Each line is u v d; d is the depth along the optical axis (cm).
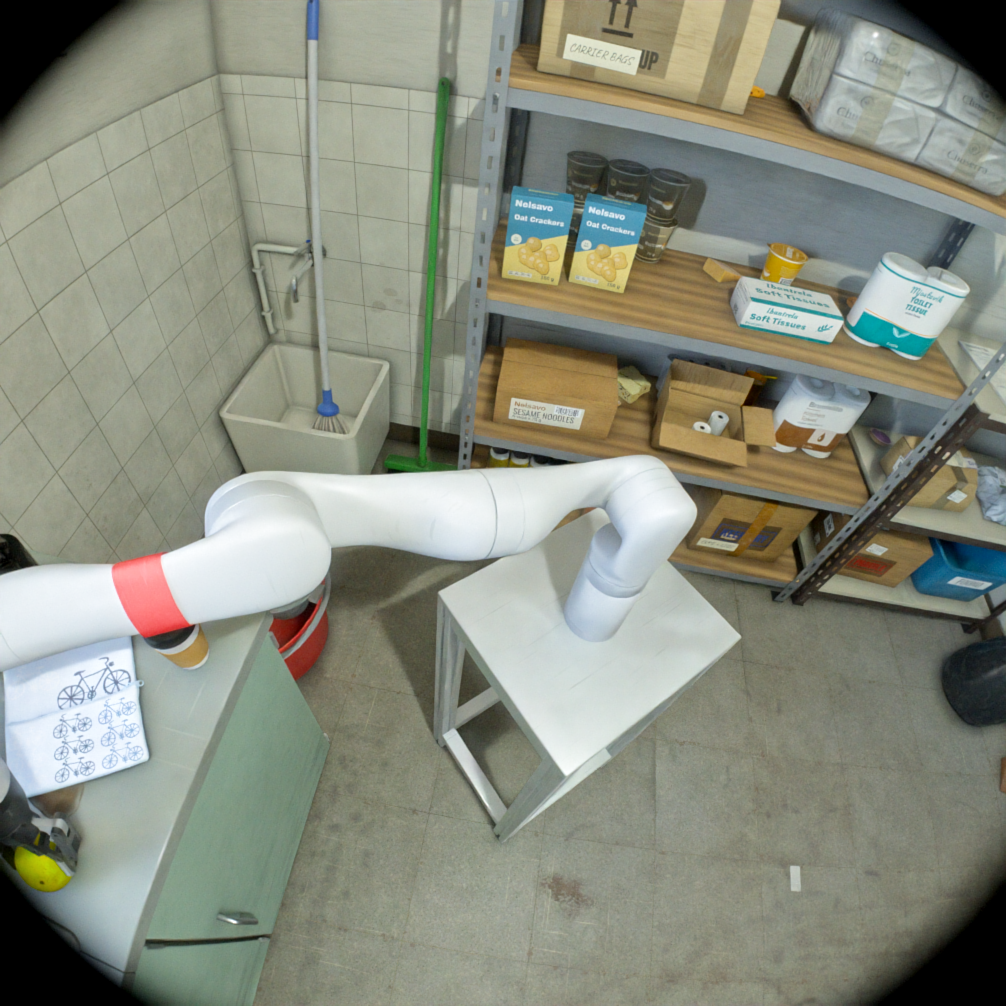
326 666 158.4
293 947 113.2
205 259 142.1
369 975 111.8
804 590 186.0
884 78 80.3
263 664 83.6
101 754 60.3
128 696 64.8
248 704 80.1
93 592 35.8
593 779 147.0
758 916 127.5
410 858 129.4
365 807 135.7
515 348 154.7
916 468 140.0
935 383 119.8
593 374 151.2
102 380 114.0
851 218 132.2
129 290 116.1
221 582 38.7
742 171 129.0
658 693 79.8
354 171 142.1
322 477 48.1
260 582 40.1
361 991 109.4
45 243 89.8
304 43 119.2
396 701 154.5
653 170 124.2
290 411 206.8
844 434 153.5
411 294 169.1
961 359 134.1
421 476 50.9
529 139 131.3
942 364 126.3
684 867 134.3
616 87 91.2
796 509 164.1
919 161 88.7
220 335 158.2
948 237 128.3
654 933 123.7
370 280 167.2
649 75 88.5
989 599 191.0
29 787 55.8
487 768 145.8
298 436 164.8
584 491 60.4
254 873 92.0
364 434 174.6
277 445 169.8
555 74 91.8
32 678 64.6
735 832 141.0
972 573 169.1
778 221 136.6
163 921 59.8
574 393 144.9
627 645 84.2
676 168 131.2
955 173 87.9
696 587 191.8
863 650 182.5
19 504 96.8
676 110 86.5
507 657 80.7
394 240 156.2
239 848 83.6
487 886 127.3
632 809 142.8
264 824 94.4
